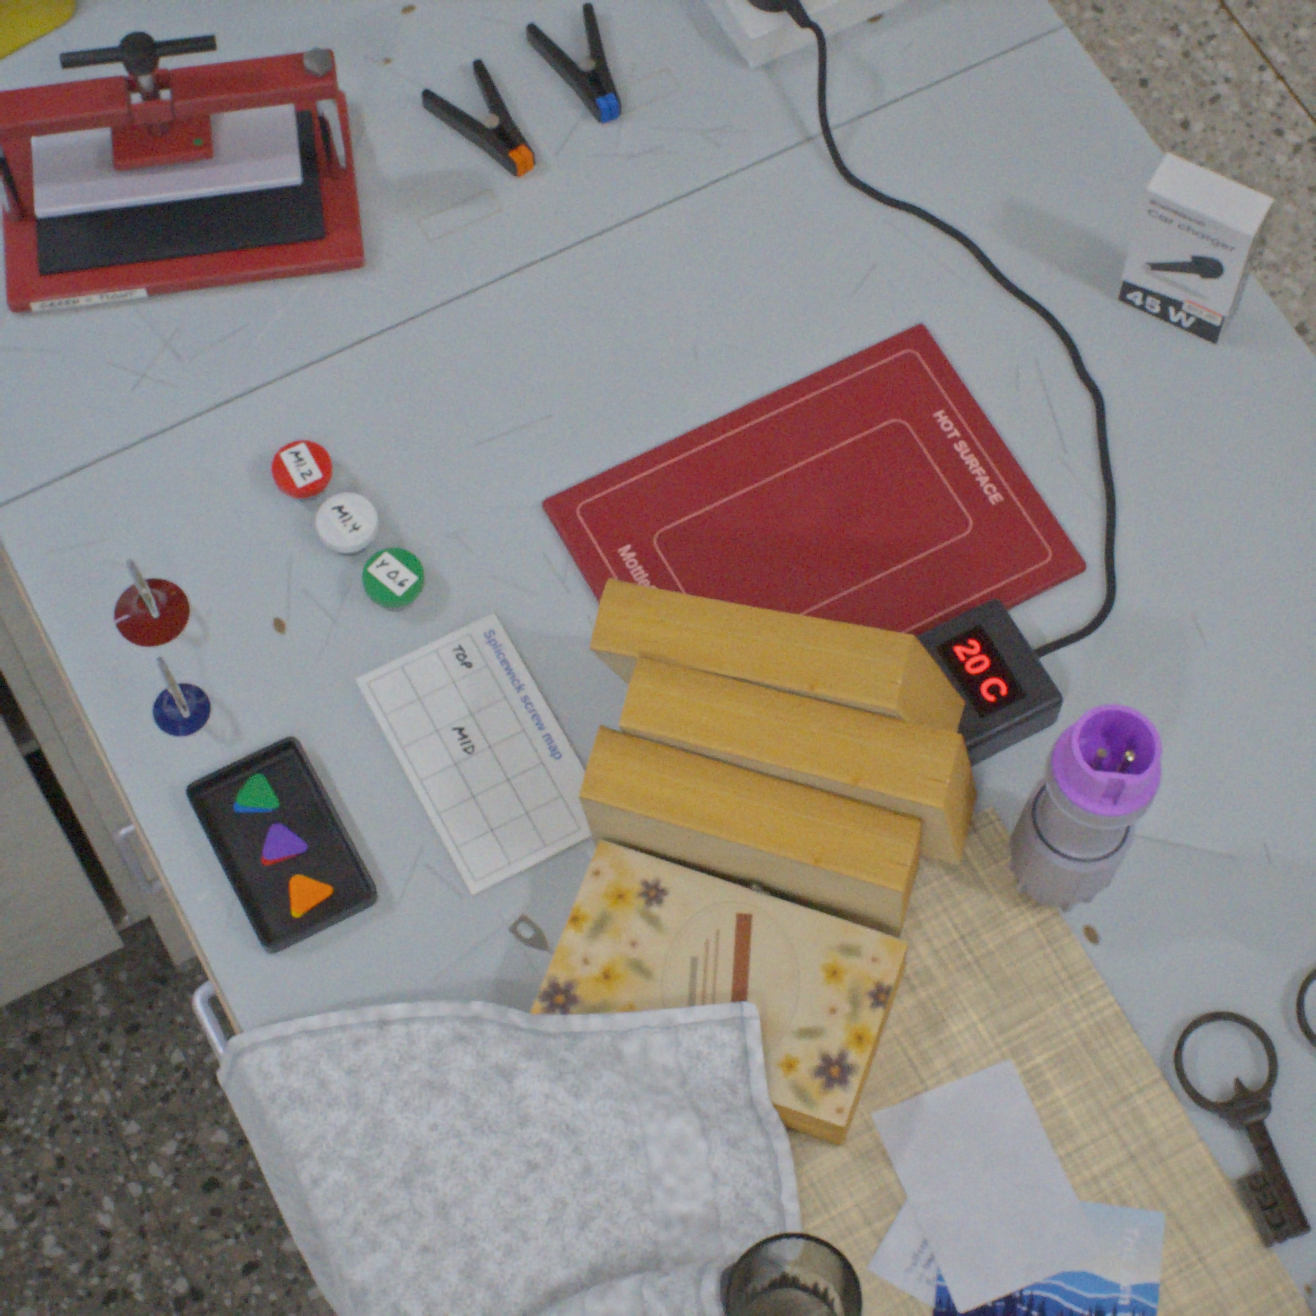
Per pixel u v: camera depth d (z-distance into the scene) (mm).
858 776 1436
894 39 1806
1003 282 1721
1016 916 1550
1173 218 1622
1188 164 1619
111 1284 2331
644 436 1683
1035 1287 1461
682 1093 1477
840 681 1445
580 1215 1472
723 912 1510
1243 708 1604
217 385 1701
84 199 1677
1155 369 1700
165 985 2442
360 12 1819
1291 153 2800
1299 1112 1503
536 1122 1494
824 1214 1480
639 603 1499
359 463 1677
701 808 1460
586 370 1703
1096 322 1714
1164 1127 1498
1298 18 2872
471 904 1558
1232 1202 1481
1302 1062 1515
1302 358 1702
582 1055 1485
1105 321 1714
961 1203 1480
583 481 1661
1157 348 1706
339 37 1811
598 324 1717
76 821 2393
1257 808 1578
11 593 1799
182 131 1680
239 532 1658
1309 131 2812
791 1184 1481
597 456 1678
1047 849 1487
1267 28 2867
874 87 1790
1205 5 2879
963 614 1592
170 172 1684
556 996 1491
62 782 2090
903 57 1800
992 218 1747
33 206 1739
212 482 1673
